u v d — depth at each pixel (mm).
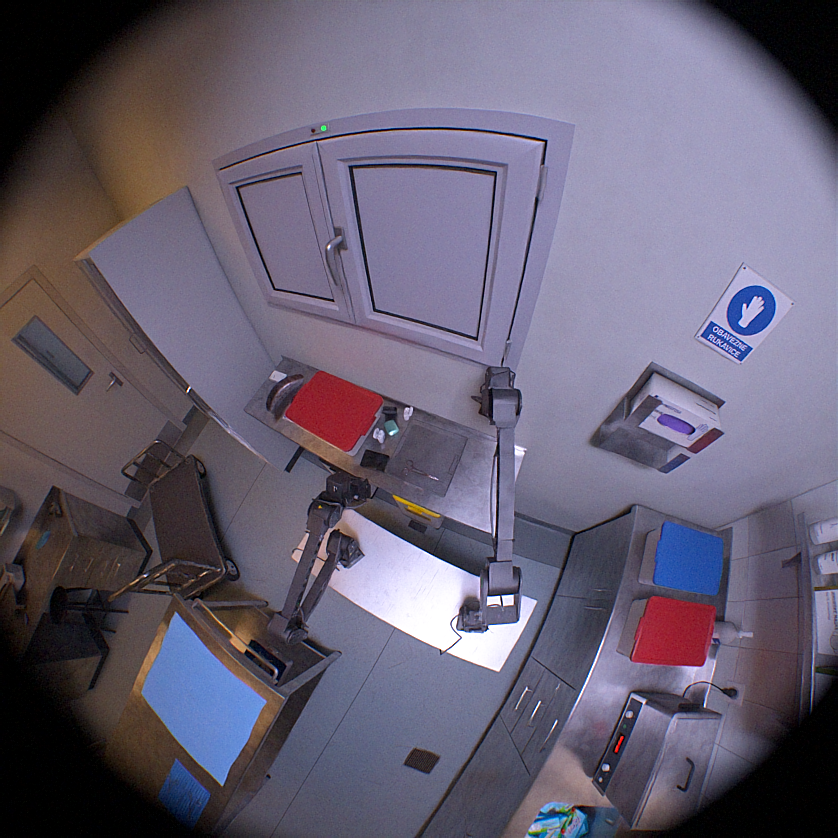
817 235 132
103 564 1005
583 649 828
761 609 416
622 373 624
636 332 519
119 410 1475
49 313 709
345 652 1352
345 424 1087
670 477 820
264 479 2032
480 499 1034
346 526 1085
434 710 1117
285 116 379
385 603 915
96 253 419
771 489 541
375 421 1195
